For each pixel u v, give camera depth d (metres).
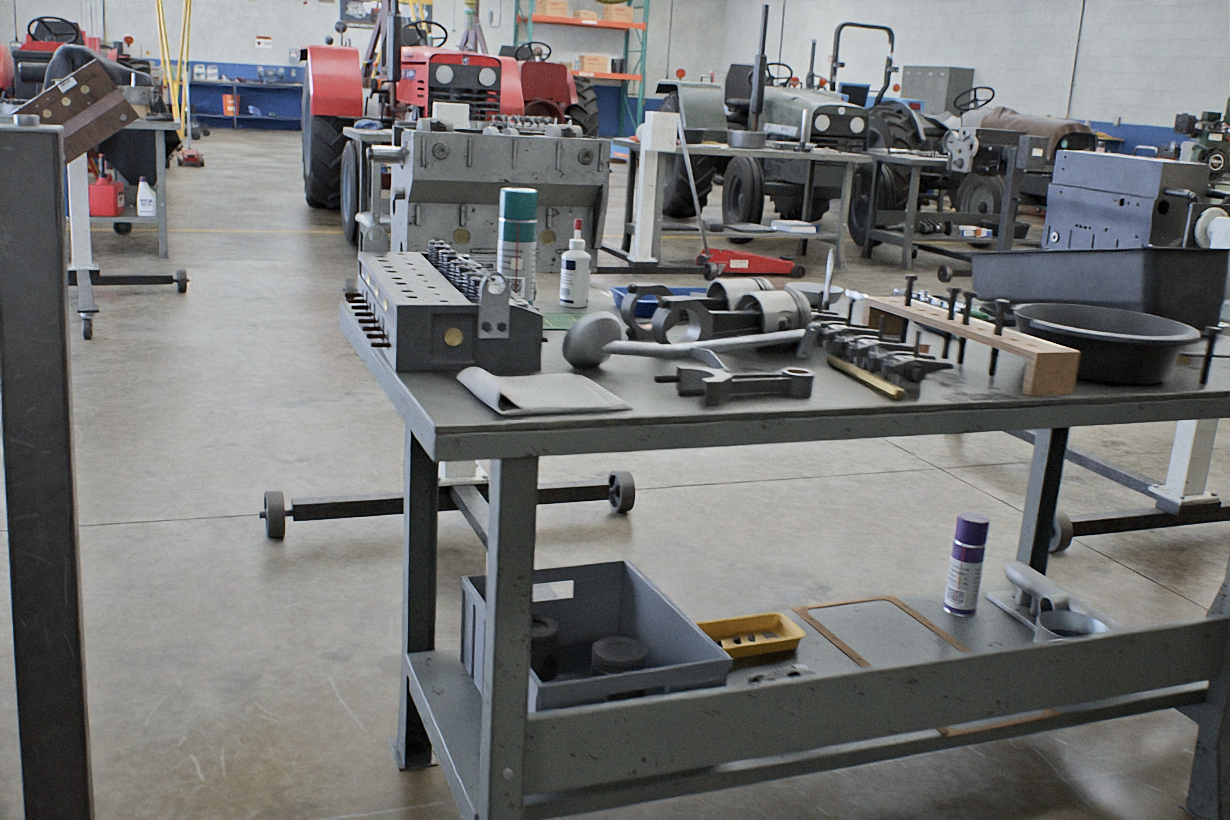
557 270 2.841
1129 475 3.744
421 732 2.213
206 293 6.376
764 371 1.691
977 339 1.746
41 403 1.118
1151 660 2.018
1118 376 1.745
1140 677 2.019
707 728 1.707
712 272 7.824
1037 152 8.297
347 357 5.169
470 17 13.130
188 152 14.098
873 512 3.657
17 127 1.095
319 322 5.836
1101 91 15.374
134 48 21.404
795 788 2.165
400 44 8.935
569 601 2.103
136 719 2.240
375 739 2.234
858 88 14.365
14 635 1.122
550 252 2.823
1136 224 3.556
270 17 22.108
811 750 1.845
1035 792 2.197
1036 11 16.448
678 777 1.749
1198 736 2.141
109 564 2.915
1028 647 1.904
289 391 4.572
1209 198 3.557
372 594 2.854
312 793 2.052
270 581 2.885
